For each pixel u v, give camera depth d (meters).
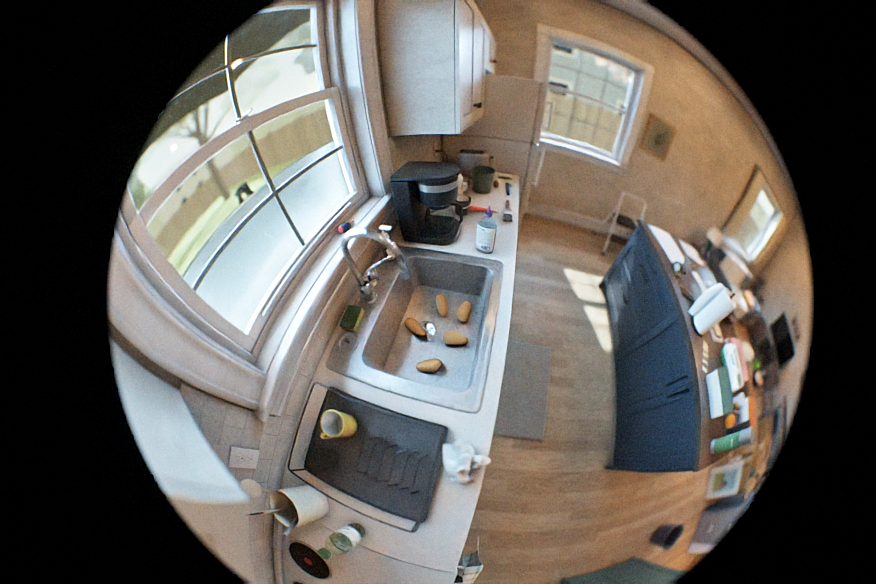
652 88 0.740
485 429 0.548
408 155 0.969
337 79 0.389
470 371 0.844
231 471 0.196
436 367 0.804
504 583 0.531
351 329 0.699
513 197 1.247
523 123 1.118
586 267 2.159
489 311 0.770
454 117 0.653
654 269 1.104
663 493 0.729
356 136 0.629
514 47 0.983
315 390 0.589
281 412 0.448
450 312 1.003
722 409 0.354
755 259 1.099
